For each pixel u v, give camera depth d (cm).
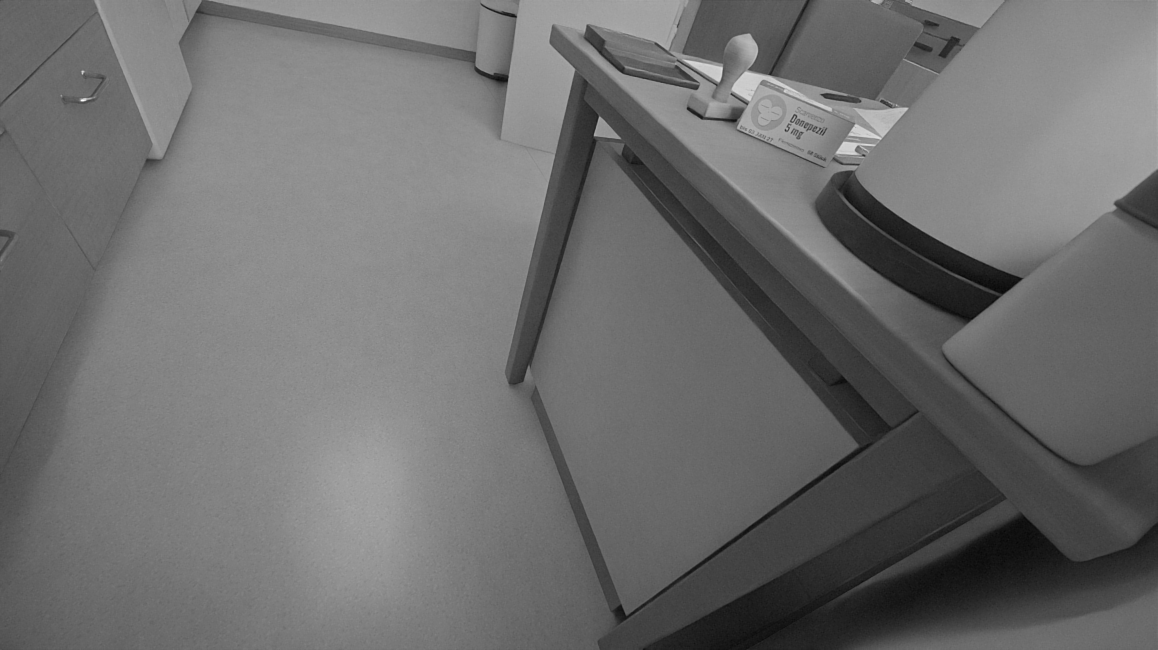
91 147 90.0
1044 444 20.4
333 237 127.5
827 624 56.0
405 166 166.2
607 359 69.9
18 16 73.1
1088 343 18.8
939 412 23.1
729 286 46.6
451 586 74.1
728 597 43.4
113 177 97.2
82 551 64.7
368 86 208.6
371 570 72.7
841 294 27.3
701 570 46.8
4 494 66.9
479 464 90.6
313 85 193.7
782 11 248.4
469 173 175.5
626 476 68.0
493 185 173.9
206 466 76.9
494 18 242.5
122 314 92.9
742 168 37.5
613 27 174.9
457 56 271.1
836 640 42.5
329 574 70.7
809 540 34.4
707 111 44.3
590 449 78.6
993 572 37.1
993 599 29.1
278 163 145.8
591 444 78.1
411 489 83.5
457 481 86.9
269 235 121.1
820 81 118.3
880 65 120.4
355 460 84.5
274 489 77.3
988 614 26.4
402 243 133.9
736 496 47.3
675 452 56.2
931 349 24.2
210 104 160.2
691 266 50.2
